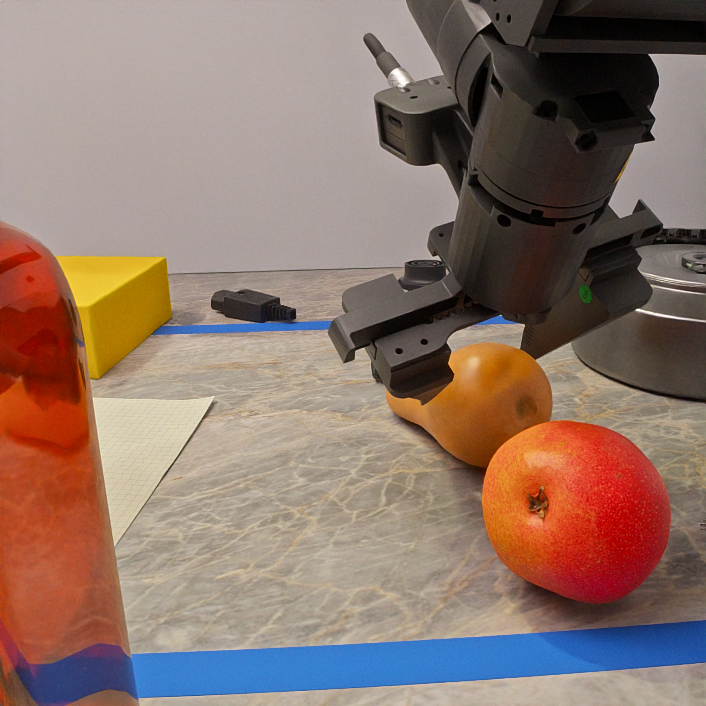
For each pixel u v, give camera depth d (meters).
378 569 0.337
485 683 0.272
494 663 0.281
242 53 0.767
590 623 0.301
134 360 0.588
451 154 0.341
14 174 0.794
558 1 0.216
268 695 0.268
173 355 0.598
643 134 0.248
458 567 0.337
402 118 0.343
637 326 0.505
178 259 0.835
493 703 0.263
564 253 0.299
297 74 0.777
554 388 0.525
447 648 0.289
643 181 0.834
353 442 0.453
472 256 0.315
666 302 0.500
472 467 0.423
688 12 0.219
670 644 0.288
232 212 0.821
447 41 0.279
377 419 0.483
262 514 0.381
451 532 0.363
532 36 0.221
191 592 0.323
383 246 0.843
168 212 0.817
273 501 0.392
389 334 0.339
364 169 0.813
